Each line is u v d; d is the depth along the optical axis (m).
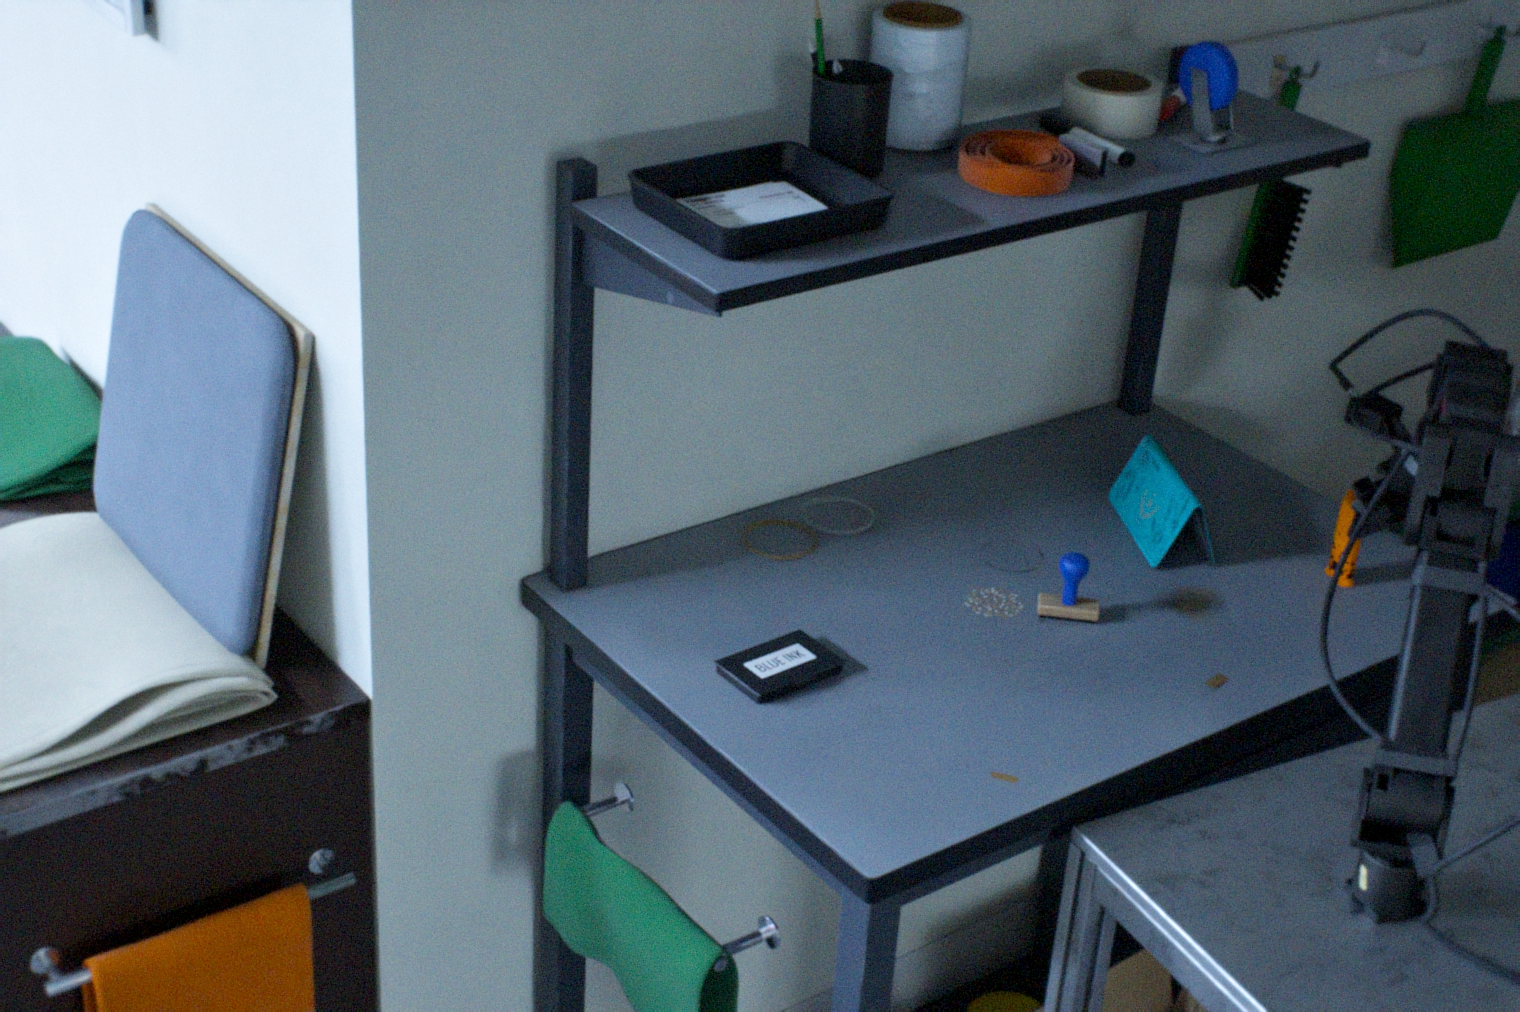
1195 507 2.422
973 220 2.143
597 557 2.406
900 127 2.287
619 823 2.617
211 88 2.260
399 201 2.073
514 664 2.409
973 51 2.432
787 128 2.319
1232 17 2.663
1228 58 2.341
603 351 2.297
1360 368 3.143
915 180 2.231
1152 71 2.619
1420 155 2.932
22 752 2.160
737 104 2.265
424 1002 2.548
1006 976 3.208
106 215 2.610
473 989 2.588
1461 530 2.032
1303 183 2.884
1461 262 3.182
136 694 2.235
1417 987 1.912
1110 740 2.157
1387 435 2.348
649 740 2.588
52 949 2.200
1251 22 2.688
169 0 2.293
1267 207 2.792
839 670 2.229
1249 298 2.919
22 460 2.652
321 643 2.386
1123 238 2.715
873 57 2.283
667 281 2.012
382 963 2.481
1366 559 2.506
